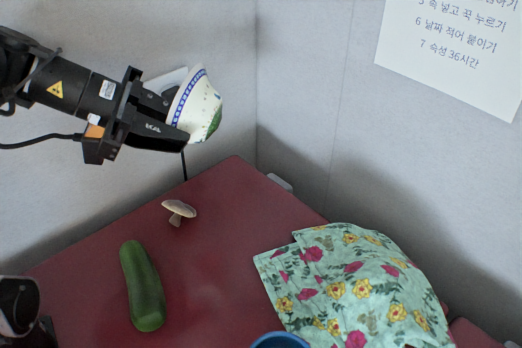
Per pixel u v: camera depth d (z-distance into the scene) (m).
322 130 0.763
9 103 0.443
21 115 0.561
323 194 0.847
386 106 0.631
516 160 0.514
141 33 0.621
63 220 0.695
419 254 0.718
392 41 0.571
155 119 0.509
